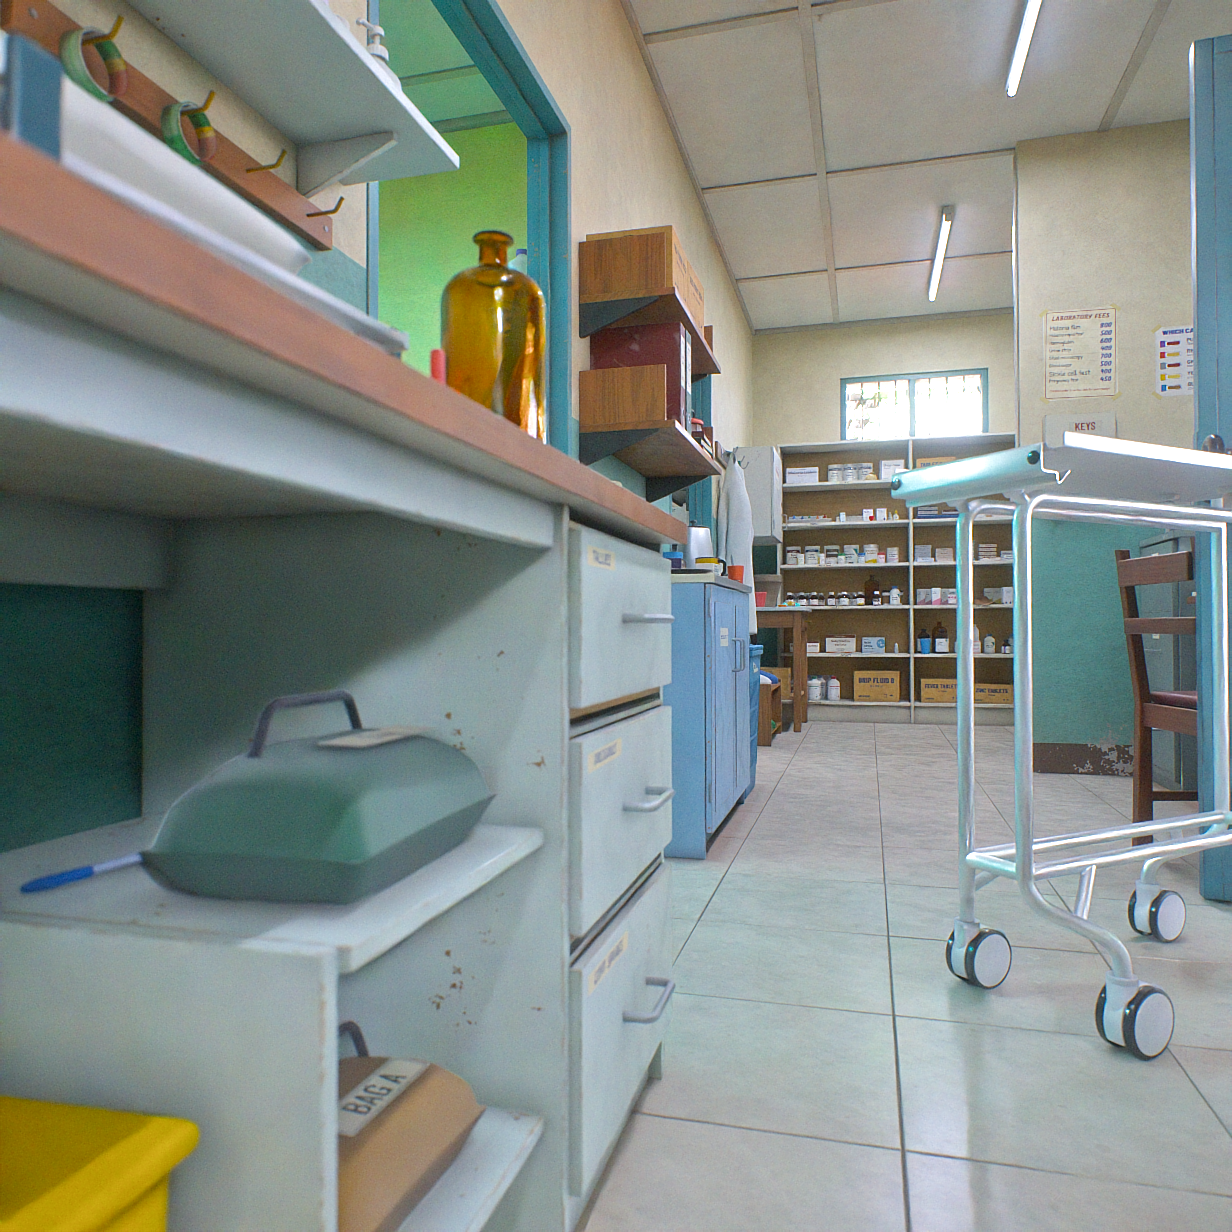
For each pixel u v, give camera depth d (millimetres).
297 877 631
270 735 974
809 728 5863
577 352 2642
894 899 2156
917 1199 1025
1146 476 1551
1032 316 4072
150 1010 578
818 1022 1485
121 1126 536
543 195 2561
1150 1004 1348
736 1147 1128
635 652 1103
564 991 885
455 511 680
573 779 896
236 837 640
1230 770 2113
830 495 6533
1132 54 3480
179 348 399
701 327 3056
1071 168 4039
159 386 396
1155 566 2403
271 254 744
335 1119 557
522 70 2271
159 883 700
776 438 6647
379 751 709
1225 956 1778
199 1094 568
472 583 915
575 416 2620
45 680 926
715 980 1663
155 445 393
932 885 2273
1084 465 1444
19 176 282
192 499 863
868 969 1715
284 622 971
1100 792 3550
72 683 958
